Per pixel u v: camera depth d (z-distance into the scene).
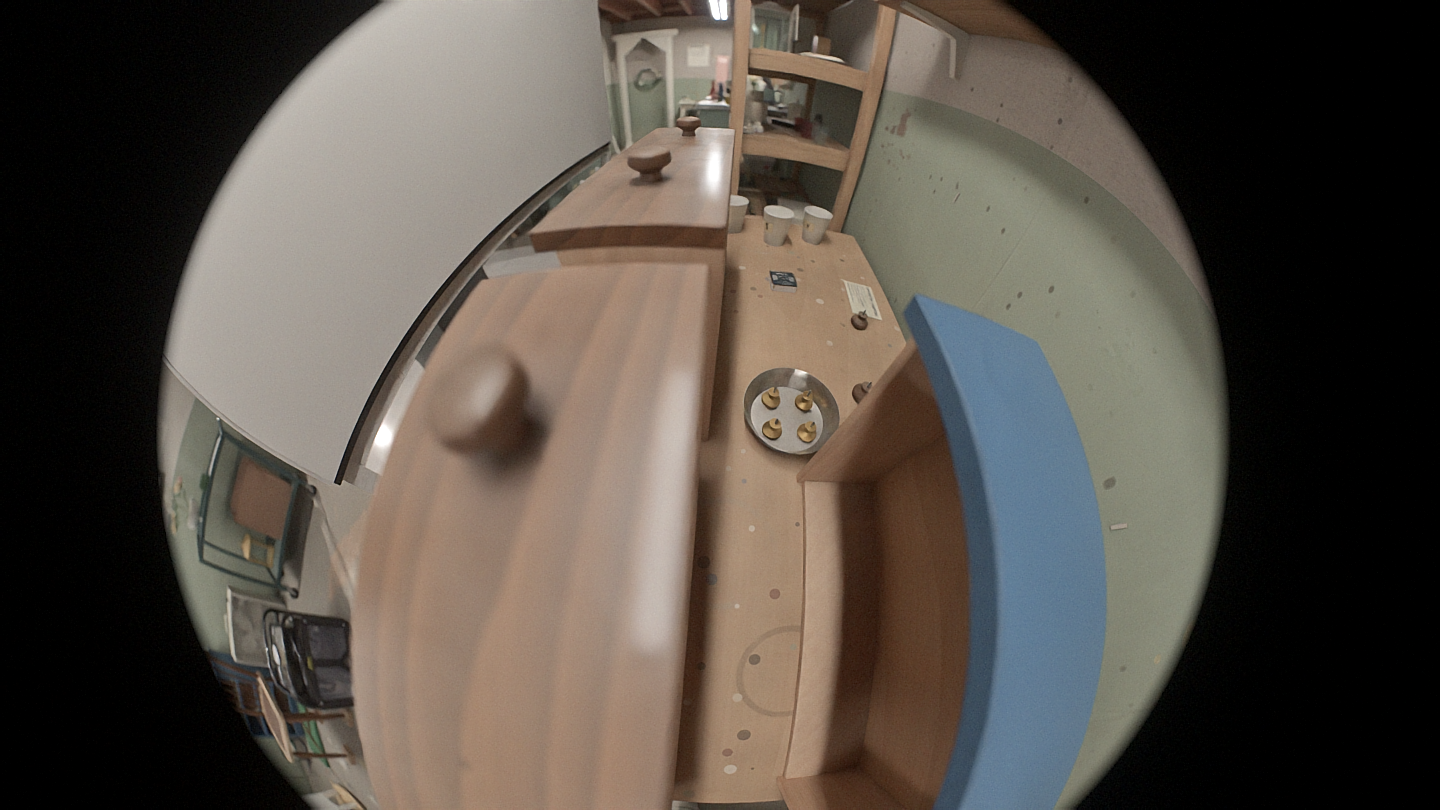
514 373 0.078
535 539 0.083
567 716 0.059
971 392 0.108
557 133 0.581
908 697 0.204
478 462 0.094
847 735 0.244
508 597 0.074
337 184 0.125
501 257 1.408
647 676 0.066
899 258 0.568
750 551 0.380
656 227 0.167
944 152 0.303
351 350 0.260
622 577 0.079
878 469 0.357
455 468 0.092
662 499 0.089
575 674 0.065
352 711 0.437
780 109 1.037
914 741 0.159
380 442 0.872
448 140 0.277
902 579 0.290
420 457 0.094
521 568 0.079
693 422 0.101
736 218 0.679
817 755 0.234
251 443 0.552
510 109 0.370
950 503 0.235
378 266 0.267
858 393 0.469
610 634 0.071
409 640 0.062
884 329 0.568
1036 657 0.051
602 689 0.064
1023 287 0.239
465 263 0.472
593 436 0.098
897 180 0.495
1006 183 0.199
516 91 0.348
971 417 0.102
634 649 0.070
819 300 0.600
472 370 0.073
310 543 0.814
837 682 0.284
